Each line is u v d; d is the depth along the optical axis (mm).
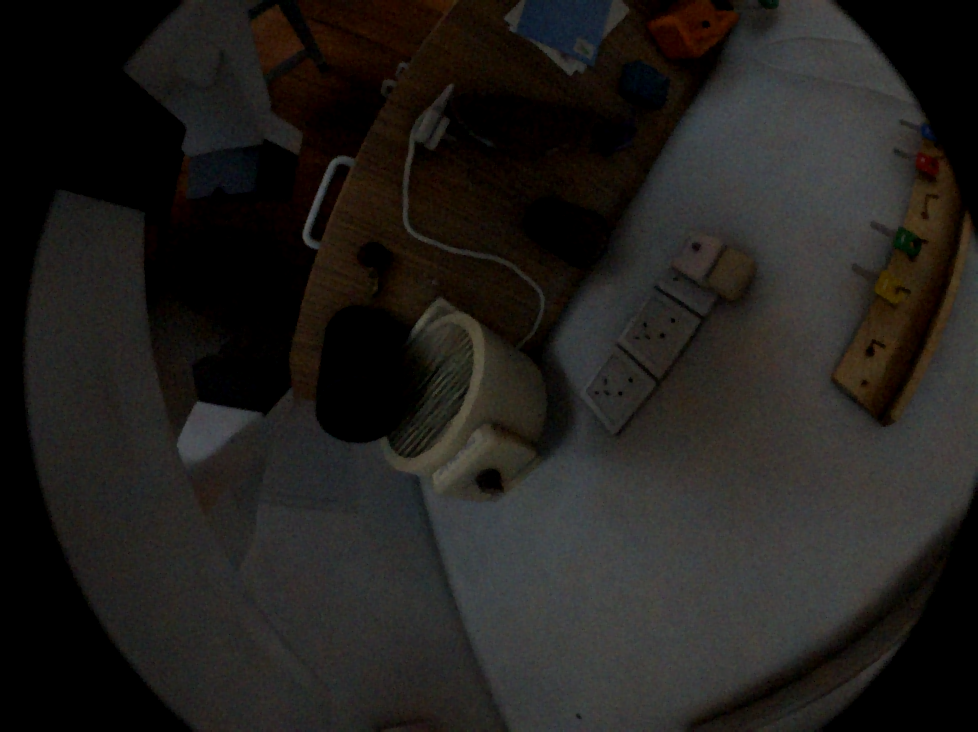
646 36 281
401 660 387
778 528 202
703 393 302
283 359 60
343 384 268
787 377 232
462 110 284
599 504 369
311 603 393
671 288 350
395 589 507
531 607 399
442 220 362
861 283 177
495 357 310
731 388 278
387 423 312
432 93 270
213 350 687
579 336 468
